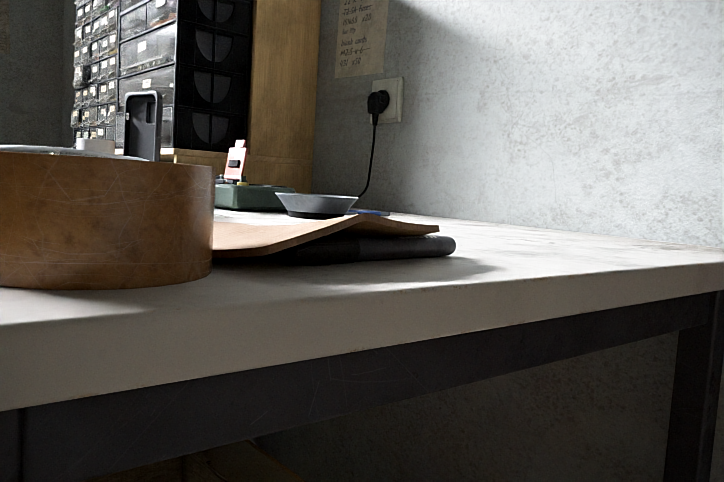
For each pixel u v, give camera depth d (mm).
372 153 1091
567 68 827
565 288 346
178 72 1091
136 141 860
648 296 415
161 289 228
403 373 335
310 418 296
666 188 727
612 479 781
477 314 296
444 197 1001
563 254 469
